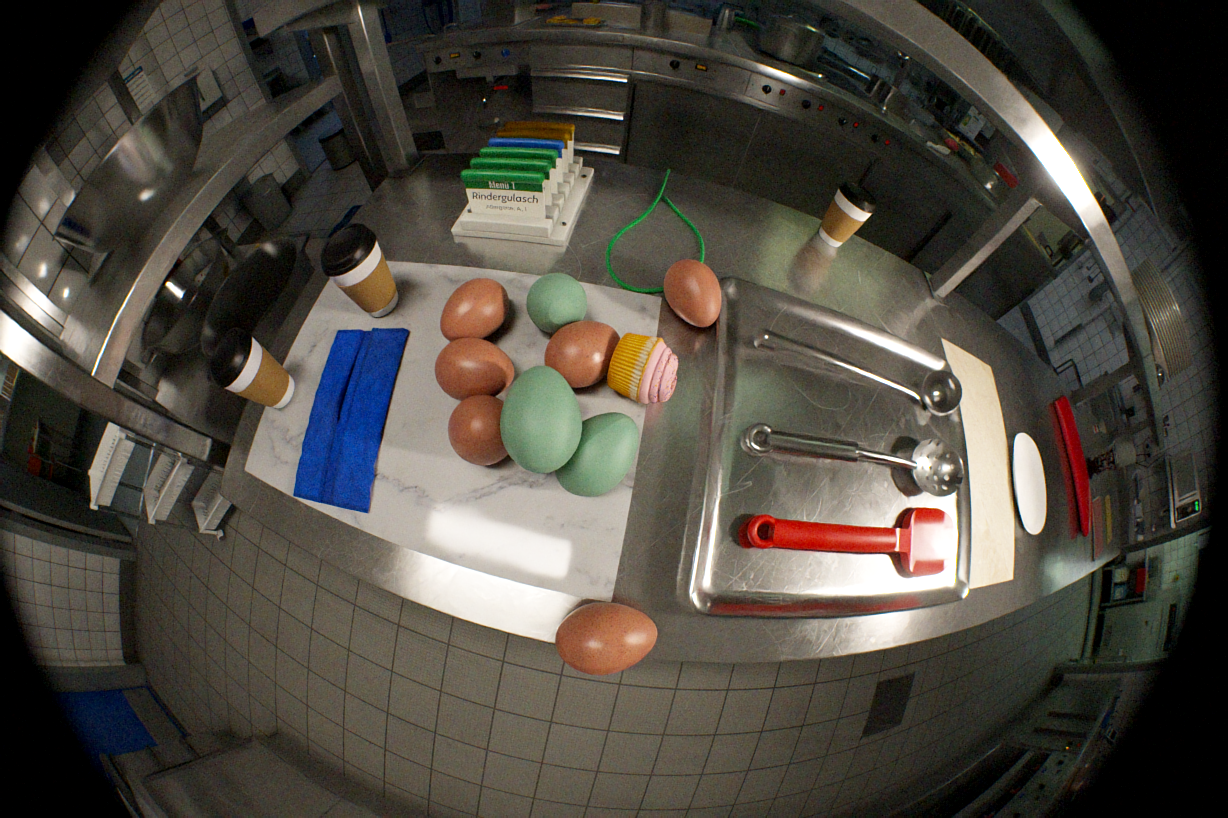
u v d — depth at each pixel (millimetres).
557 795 751
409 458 304
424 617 986
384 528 278
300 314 358
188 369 522
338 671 852
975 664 852
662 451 321
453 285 377
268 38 1179
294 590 943
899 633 254
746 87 979
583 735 866
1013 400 389
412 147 451
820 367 364
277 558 978
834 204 397
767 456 322
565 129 379
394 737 780
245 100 906
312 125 2416
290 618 895
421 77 2551
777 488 311
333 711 774
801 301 378
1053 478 332
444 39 862
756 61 842
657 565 284
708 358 360
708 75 971
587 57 985
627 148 1383
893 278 449
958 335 424
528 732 858
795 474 317
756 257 423
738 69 907
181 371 518
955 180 877
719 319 355
